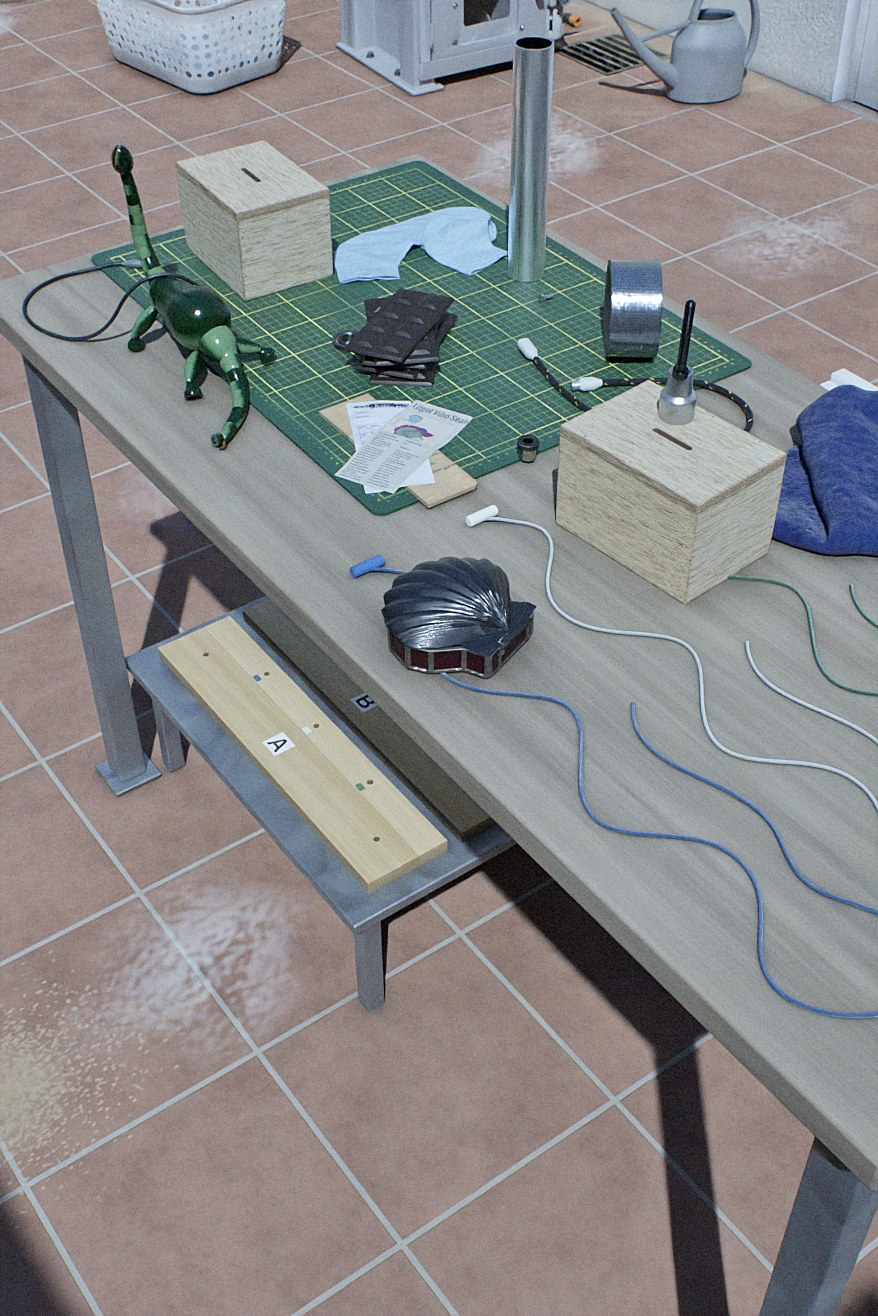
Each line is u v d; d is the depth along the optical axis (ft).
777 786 3.559
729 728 3.705
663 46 13.960
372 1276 5.222
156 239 5.653
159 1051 5.907
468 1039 5.943
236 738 6.197
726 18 12.841
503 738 3.683
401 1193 5.455
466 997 6.091
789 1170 5.511
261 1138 5.623
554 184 11.735
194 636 6.648
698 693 3.799
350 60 13.726
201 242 5.447
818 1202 3.265
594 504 4.156
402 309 5.001
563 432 4.117
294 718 6.259
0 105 13.012
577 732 3.697
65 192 11.690
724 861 3.388
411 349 4.834
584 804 3.509
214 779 7.001
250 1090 5.776
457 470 4.489
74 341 5.114
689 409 4.086
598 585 4.121
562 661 3.891
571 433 4.093
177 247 5.602
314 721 6.245
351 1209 5.409
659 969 3.227
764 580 4.122
